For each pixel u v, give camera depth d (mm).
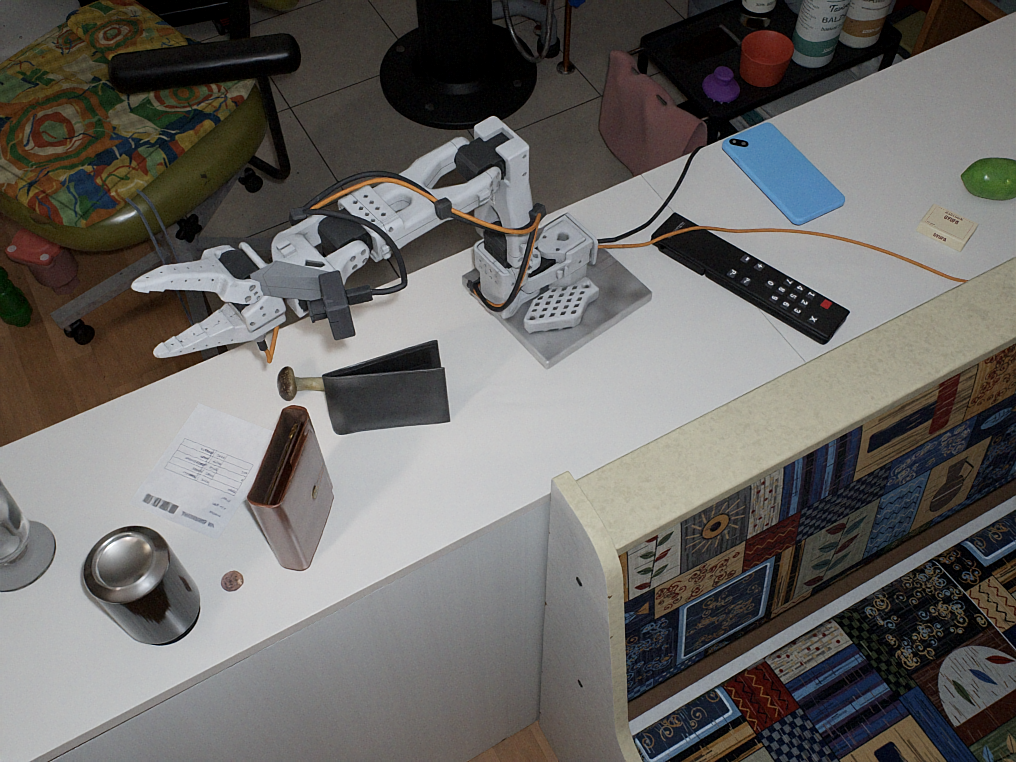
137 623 822
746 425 972
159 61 1493
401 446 987
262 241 2047
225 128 1690
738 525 1010
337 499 956
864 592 1339
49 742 838
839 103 1246
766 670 1210
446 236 2183
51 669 871
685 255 1093
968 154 1195
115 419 1008
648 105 1976
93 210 1571
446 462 977
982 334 1028
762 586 1132
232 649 878
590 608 996
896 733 1164
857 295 1083
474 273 1086
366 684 1100
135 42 1726
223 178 1695
